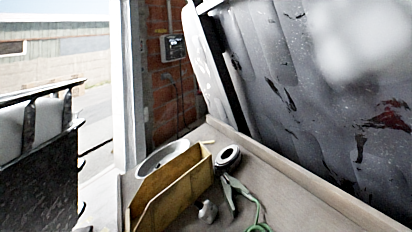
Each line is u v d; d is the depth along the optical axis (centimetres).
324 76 30.5
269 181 35.7
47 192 55.6
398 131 24.3
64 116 66.3
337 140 32.6
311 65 31.9
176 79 213.6
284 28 34.0
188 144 49.6
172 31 219.8
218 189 36.1
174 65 215.2
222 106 69.3
